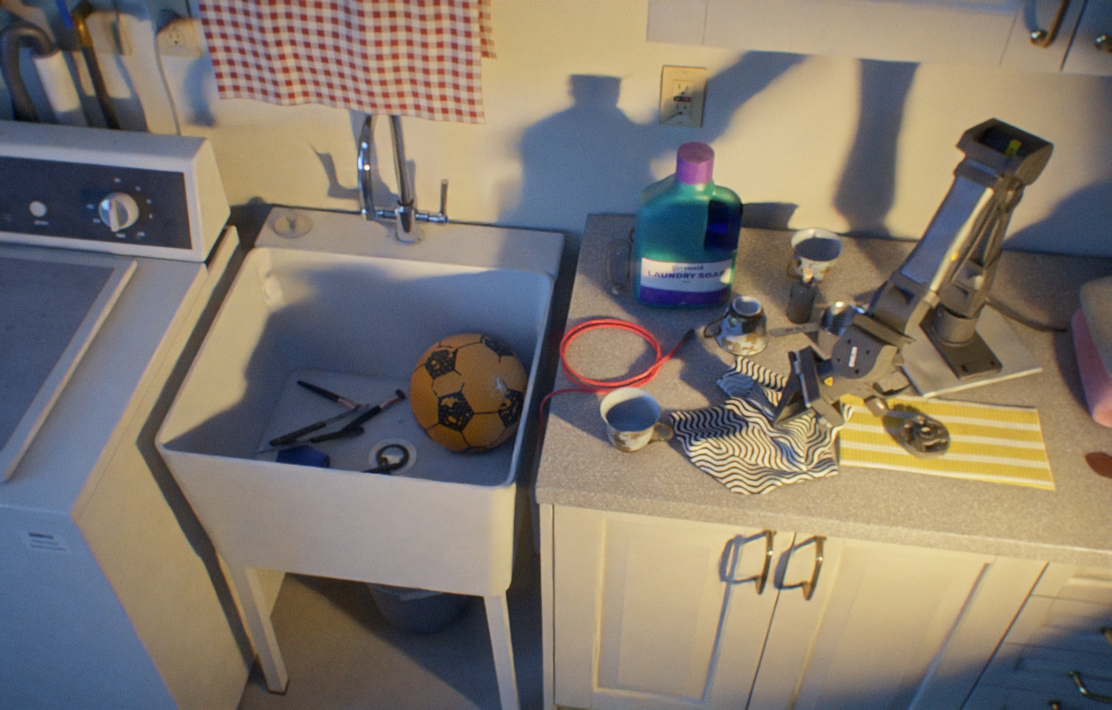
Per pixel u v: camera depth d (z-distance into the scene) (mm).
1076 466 1596
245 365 1992
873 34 1324
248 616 2091
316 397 2164
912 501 1553
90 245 1906
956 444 1621
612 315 1810
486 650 2392
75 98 1925
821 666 1908
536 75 1816
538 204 2013
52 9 1839
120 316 1801
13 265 1861
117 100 1974
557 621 1914
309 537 1812
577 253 2086
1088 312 1686
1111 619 1692
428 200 2042
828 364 1522
